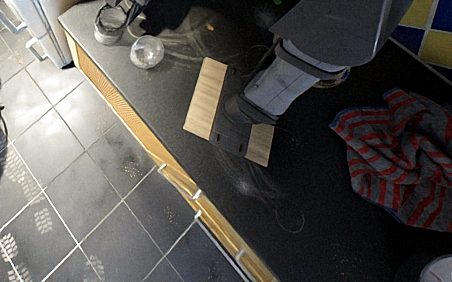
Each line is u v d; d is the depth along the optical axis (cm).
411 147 47.5
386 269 45.4
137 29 62.2
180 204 125.6
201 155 52.3
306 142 52.8
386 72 57.4
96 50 60.5
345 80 57.0
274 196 49.6
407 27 55.9
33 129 139.0
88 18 63.4
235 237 64.2
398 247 46.5
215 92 55.3
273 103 37.3
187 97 56.4
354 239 47.0
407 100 52.0
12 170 132.3
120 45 60.9
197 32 61.6
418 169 47.7
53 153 134.7
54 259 119.1
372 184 49.4
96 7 64.4
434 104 50.9
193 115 53.8
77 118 140.5
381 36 19.2
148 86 57.4
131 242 120.8
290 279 45.2
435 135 49.0
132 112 73.4
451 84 55.8
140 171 131.0
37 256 119.7
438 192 48.6
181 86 57.2
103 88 96.4
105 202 126.6
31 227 123.6
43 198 127.7
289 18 23.2
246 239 47.4
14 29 70.4
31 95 145.3
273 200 49.4
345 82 56.8
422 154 47.6
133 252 119.4
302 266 45.8
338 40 21.3
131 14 48.0
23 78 148.8
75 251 120.0
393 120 53.2
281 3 63.8
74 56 103.8
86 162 132.9
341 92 56.1
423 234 47.0
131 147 134.9
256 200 49.4
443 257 39.8
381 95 55.7
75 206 126.3
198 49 60.1
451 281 43.8
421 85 56.2
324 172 50.8
